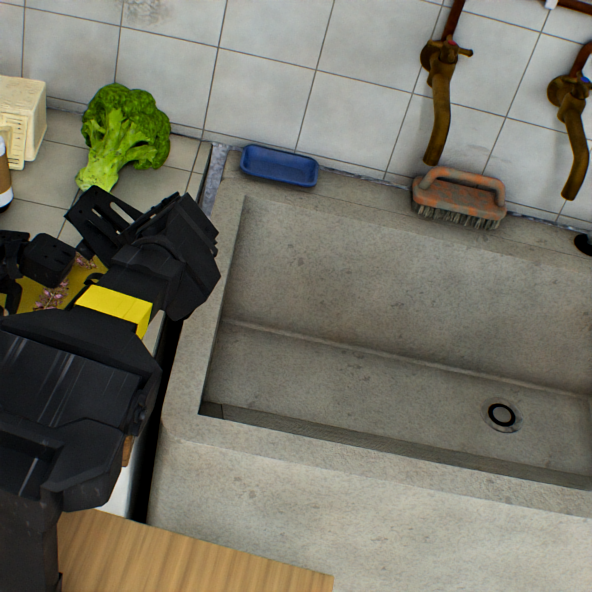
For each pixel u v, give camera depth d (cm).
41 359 48.5
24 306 115.4
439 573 122.1
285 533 118.3
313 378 154.5
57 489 43.4
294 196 143.9
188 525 119.2
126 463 107.3
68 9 135.0
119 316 56.8
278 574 92.5
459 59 135.4
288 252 148.6
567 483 127.7
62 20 136.4
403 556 119.8
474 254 145.6
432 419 153.6
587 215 152.7
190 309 69.2
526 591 123.9
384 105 142.1
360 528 115.9
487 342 158.2
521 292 150.0
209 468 109.8
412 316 155.6
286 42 136.2
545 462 151.9
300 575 93.0
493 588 123.9
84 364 48.9
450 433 152.2
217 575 91.0
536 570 119.8
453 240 144.7
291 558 122.5
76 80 143.5
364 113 143.4
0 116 130.8
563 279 147.3
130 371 51.6
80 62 141.2
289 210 142.9
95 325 53.8
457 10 128.3
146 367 51.6
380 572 123.1
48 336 51.6
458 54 134.9
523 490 111.6
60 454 44.5
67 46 139.4
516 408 159.3
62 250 94.1
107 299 58.5
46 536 48.4
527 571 120.2
